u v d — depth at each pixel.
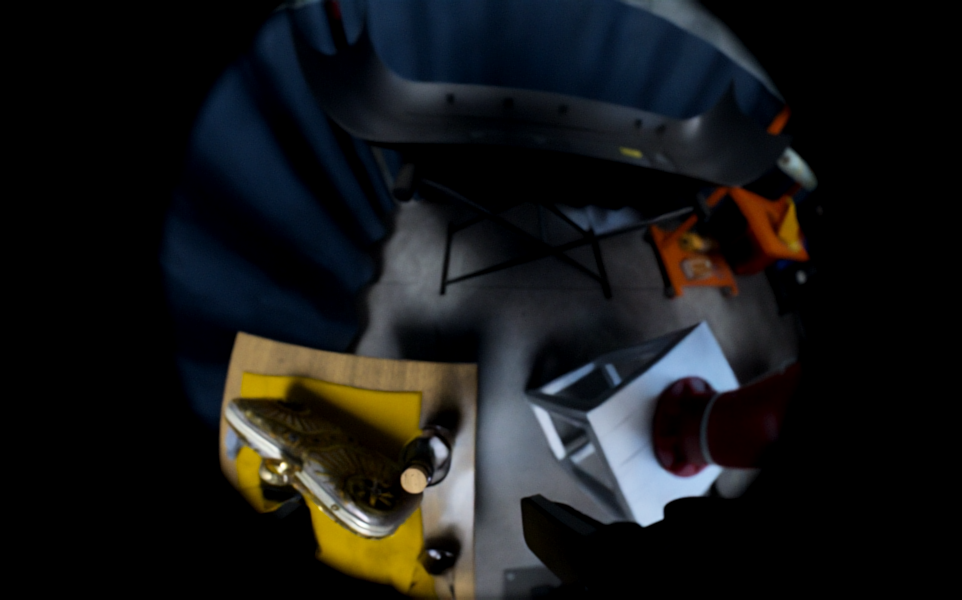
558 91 0.708
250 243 0.364
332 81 0.343
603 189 1.162
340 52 0.330
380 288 1.077
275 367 0.198
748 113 0.576
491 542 0.559
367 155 0.842
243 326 0.355
